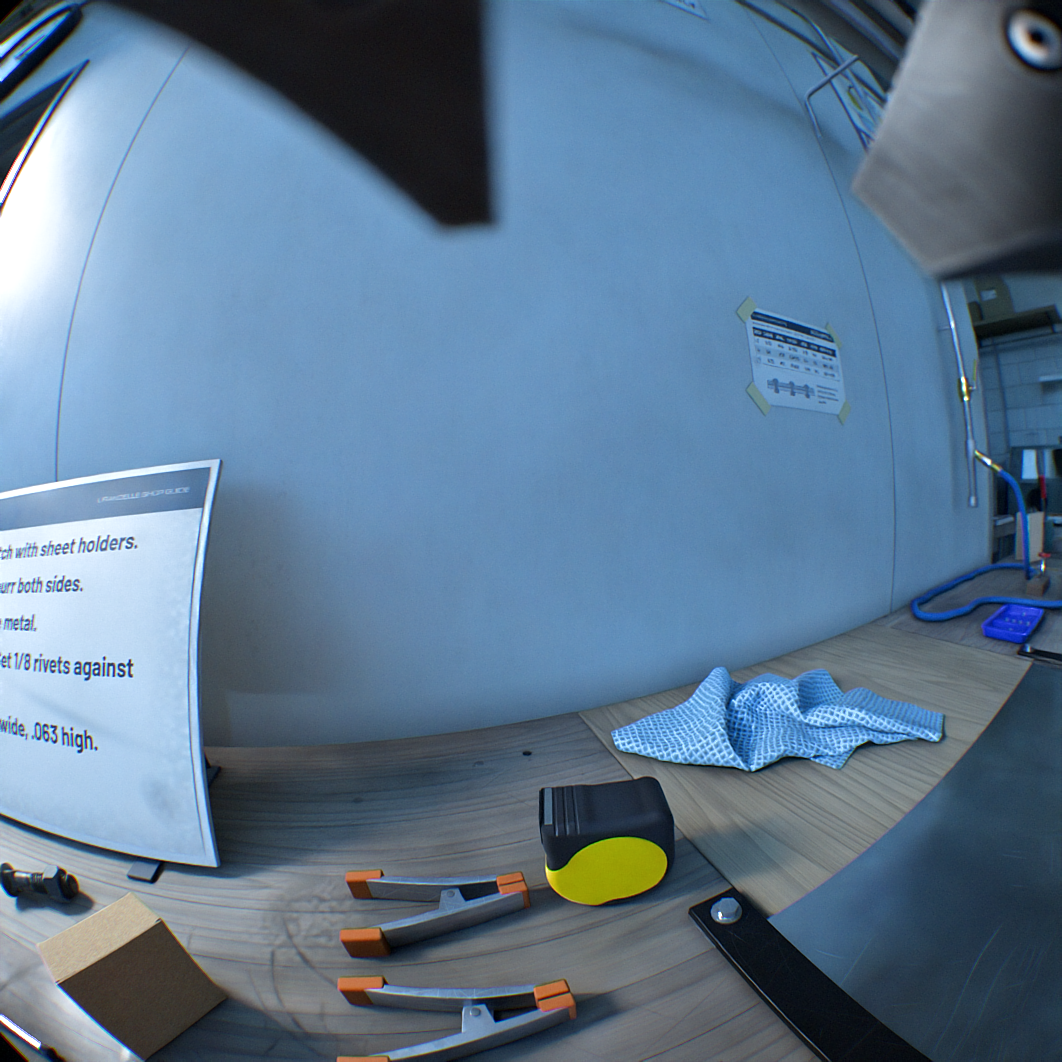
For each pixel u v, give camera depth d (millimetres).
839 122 612
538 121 403
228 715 340
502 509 418
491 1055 93
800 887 172
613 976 139
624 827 184
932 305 699
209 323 318
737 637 515
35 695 165
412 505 392
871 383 595
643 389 458
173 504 269
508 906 185
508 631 425
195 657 232
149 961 64
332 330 359
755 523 515
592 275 434
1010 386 2262
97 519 241
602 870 185
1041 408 1993
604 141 431
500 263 403
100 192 234
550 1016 108
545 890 205
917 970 81
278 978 113
